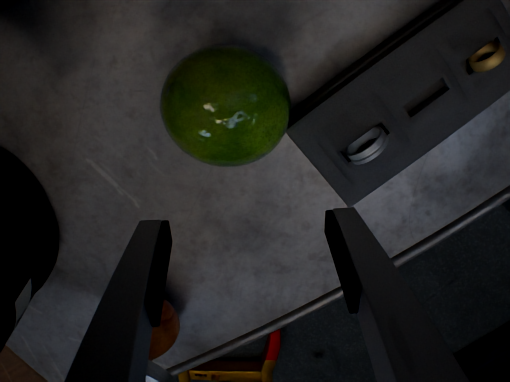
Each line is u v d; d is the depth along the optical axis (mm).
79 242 261
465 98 195
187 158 235
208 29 204
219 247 261
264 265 267
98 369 70
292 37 206
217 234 257
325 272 269
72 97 219
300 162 236
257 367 1506
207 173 239
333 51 209
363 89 195
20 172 228
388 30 203
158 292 94
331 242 110
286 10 200
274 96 175
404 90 191
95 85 216
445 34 182
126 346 76
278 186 243
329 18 201
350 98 197
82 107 222
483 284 1408
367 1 197
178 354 304
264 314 285
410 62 188
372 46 207
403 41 188
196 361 303
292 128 205
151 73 214
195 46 208
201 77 164
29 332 301
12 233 205
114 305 86
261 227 255
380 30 203
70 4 195
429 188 243
